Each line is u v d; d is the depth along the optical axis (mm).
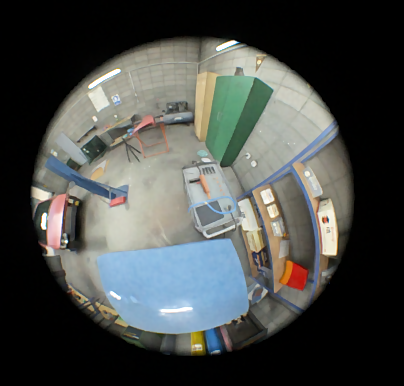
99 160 1877
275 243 583
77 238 804
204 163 787
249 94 338
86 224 1037
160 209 1353
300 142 300
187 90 1405
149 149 1931
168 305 235
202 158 1781
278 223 578
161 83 977
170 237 1193
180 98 1662
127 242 1083
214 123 1178
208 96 889
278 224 574
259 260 797
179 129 2387
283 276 371
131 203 1359
